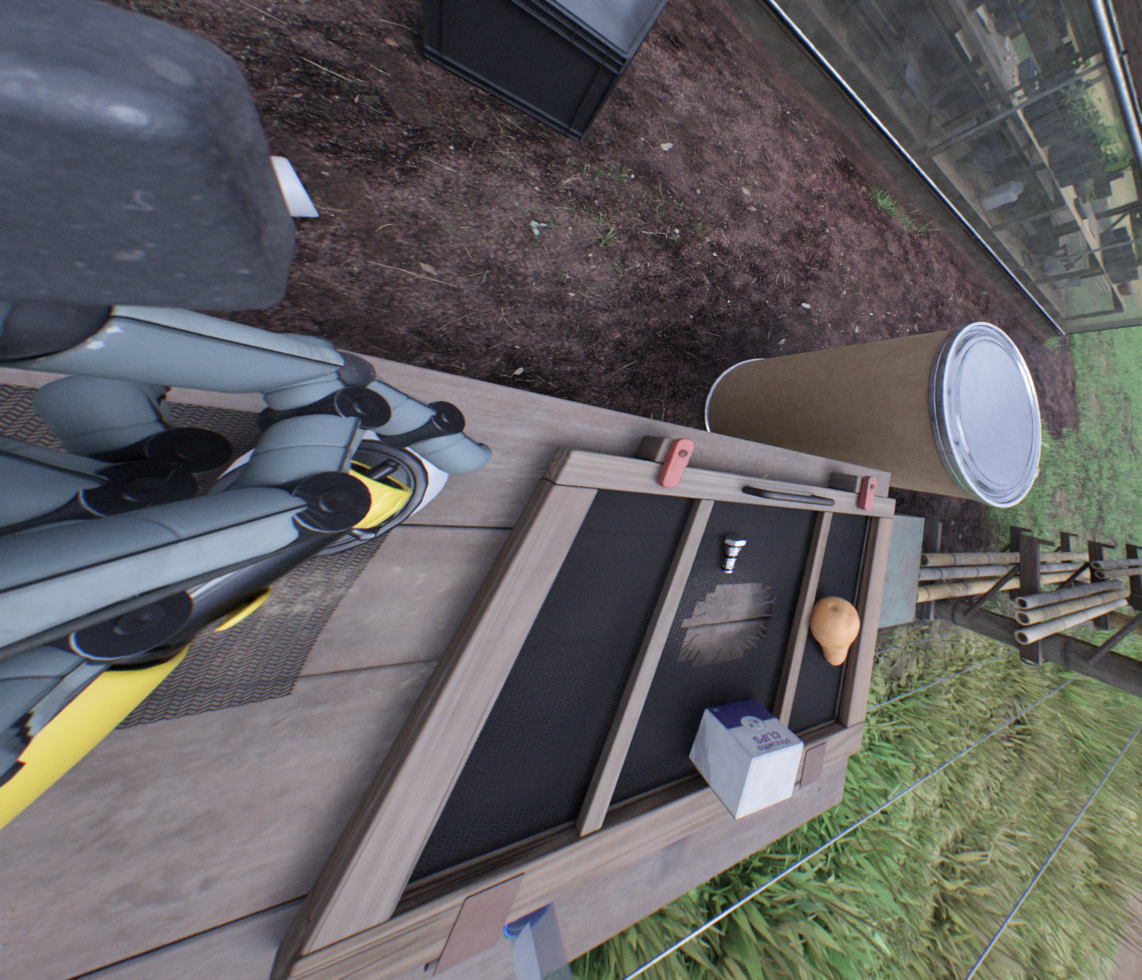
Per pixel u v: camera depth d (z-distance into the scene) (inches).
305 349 3.69
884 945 58.61
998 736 89.94
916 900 65.40
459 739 10.93
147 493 3.33
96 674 2.88
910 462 33.06
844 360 41.15
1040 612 49.24
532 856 11.64
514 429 14.75
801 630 19.56
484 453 5.58
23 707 2.45
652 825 13.70
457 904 10.38
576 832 12.57
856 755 60.90
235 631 10.05
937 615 61.68
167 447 3.61
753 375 51.47
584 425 16.39
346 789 10.80
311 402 3.77
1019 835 93.91
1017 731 101.00
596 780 13.12
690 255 58.14
